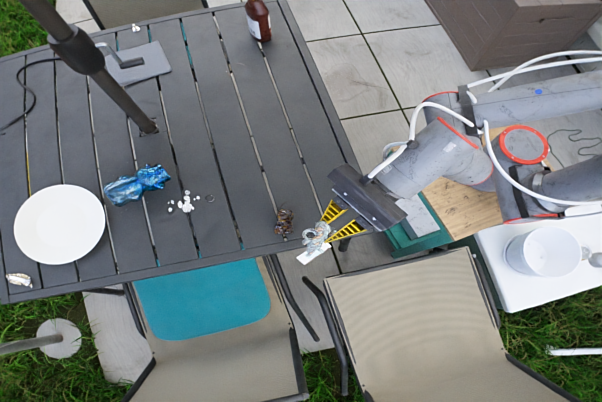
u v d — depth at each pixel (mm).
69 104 1106
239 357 1082
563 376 1476
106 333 1590
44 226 992
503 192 854
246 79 1127
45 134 1077
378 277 1181
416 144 553
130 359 1560
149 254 979
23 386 1512
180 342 1200
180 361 1138
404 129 1870
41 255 958
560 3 1423
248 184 1034
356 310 1159
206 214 1010
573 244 1186
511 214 833
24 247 960
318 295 1201
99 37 1181
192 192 1027
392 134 1862
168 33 1181
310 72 1134
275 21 1194
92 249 981
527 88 595
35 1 524
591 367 1549
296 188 1031
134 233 994
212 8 1211
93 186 1031
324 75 1957
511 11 1482
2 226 996
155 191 1027
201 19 1197
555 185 735
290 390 794
